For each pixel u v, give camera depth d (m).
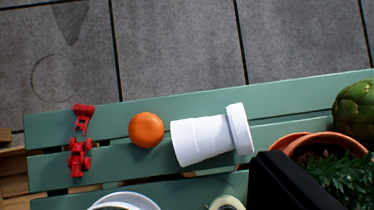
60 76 1.306
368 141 0.500
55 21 1.328
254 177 0.088
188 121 0.515
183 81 1.305
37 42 1.319
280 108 0.572
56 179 0.558
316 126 0.569
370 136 0.487
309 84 0.576
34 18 1.329
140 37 1.323
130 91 1.301
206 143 0.498
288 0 1.341
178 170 0.560
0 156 1.233
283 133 0.567
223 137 0.498
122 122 0.568
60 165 0.560
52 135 0.565
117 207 0.459
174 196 0.556
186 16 1.332
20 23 1.327
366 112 0.479
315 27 1.330
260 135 0.567
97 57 1.314
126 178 0.559
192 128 0.503
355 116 0.489
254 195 0.089
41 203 0.554
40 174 0.559
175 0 1.339
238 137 0.486
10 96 1.297
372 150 0.904
